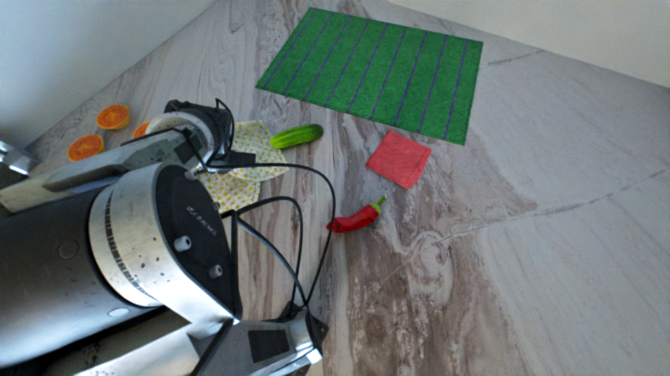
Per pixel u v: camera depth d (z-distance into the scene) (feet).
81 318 0.278
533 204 1.719
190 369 0.353
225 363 0.414
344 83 2.240
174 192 0.322
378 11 2.714
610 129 1.975
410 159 1.879
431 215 1.701
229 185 1.741
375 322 1.432
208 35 2.600
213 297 0.330
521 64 2.312
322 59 2.383
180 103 0.922
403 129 2.020
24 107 1.916
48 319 0.266
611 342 1.365
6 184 3.637
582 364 1.326
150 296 0.297
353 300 1.484
